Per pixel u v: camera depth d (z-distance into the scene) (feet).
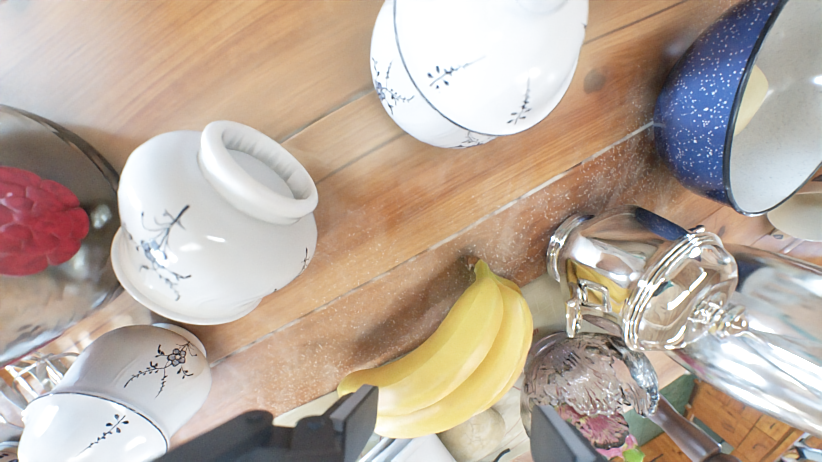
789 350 0.453
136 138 0.455
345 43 0.470
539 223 0.715
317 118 0.524
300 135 0.523
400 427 0.562
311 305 0.681
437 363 0.459
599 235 0.555
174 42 0.409
